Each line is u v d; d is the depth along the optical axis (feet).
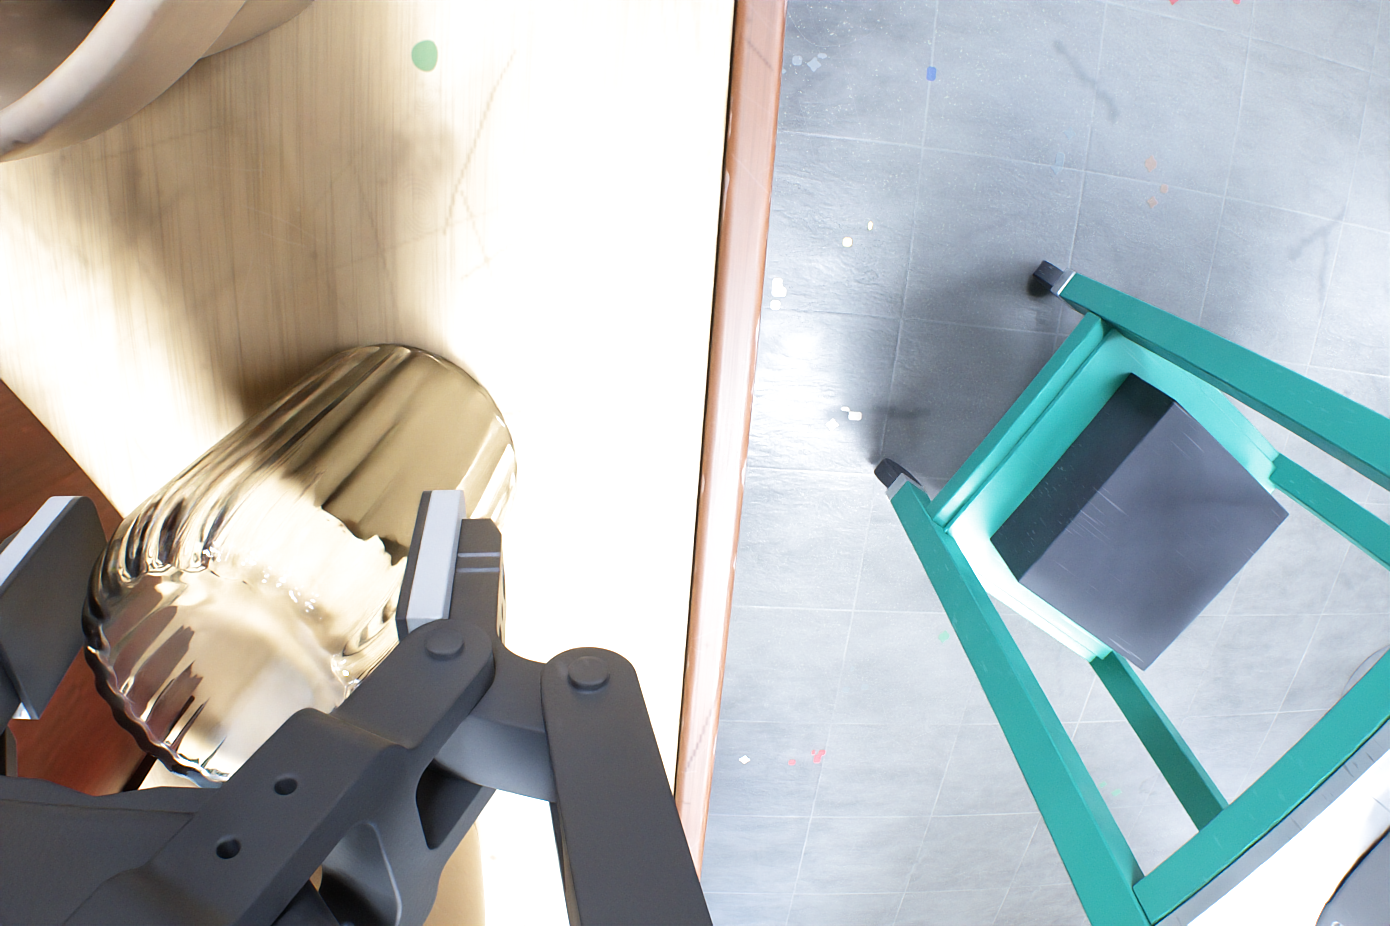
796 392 3.635
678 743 0.865
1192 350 2.248
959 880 4.892
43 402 0.683
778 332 3.533
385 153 0.606
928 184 3.283
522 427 0.694
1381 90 3.022
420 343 0.666
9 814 0.234
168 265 0.636
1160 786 4.616
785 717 4.327
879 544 3.924
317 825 0.235
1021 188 3.279
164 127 0.591
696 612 0.763
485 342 0.666
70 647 0.396
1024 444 2.954
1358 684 1.288
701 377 0.679
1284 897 1.299
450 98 0.591
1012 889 4.950
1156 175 3.236
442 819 0.331
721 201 0.642
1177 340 2.336
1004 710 2.165
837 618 4.084
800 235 3.373
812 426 3.696
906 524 3.261
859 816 4.631
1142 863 4.908
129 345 0.663
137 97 0.335
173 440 0.698
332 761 0.258
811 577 3.992
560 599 0.758
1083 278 3.041
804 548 3.931
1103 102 3.125
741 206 0.623
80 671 0.593
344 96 0.588
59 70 0.284
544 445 0.700
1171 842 4.837
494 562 0.420
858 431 3.704
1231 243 3.339
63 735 0.552
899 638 4.134
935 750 4.435
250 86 0.582
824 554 3.944
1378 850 1.235
